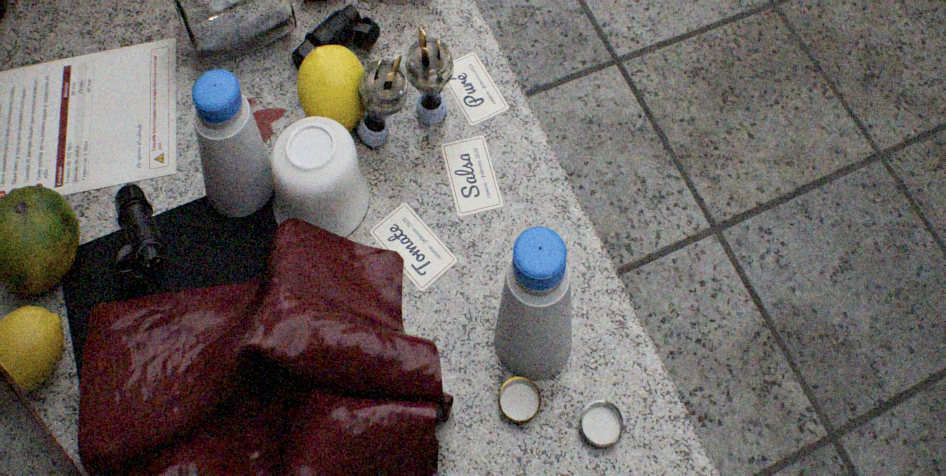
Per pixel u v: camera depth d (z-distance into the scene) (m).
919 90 1.984
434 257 0.806
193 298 0.775
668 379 0.752
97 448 0.689
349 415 0.672
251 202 0.816
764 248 1.784
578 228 0.822
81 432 0.699
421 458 0.688
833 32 2.064
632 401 0.743
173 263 0.801
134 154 0.859
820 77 1.998
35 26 0.941
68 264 0.771
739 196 1.842
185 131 0.873
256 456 0.715
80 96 0.893
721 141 1.909
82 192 0.838
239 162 0.783
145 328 0.749
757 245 1.787
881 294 1.735
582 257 0.807
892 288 1.741
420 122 0.878
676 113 1.944
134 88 0.898
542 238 0.683
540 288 0.680
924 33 2.068
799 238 1.796
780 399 1.631
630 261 1.768
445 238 0.816
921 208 1.831
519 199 0.836
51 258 0.753
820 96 1.971
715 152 1.895
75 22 0.943
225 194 0.804
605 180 1.858
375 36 0.907
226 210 0.817
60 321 0.733
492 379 0.751
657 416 0.736
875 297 1.732
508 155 0.860
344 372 0.674
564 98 1.960
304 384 0.702
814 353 1.674
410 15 0.945
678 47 2.036
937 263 1.769
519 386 0.746
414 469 0.696
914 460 1.573
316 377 0.678
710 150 1.898
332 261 0.769
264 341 0.661
